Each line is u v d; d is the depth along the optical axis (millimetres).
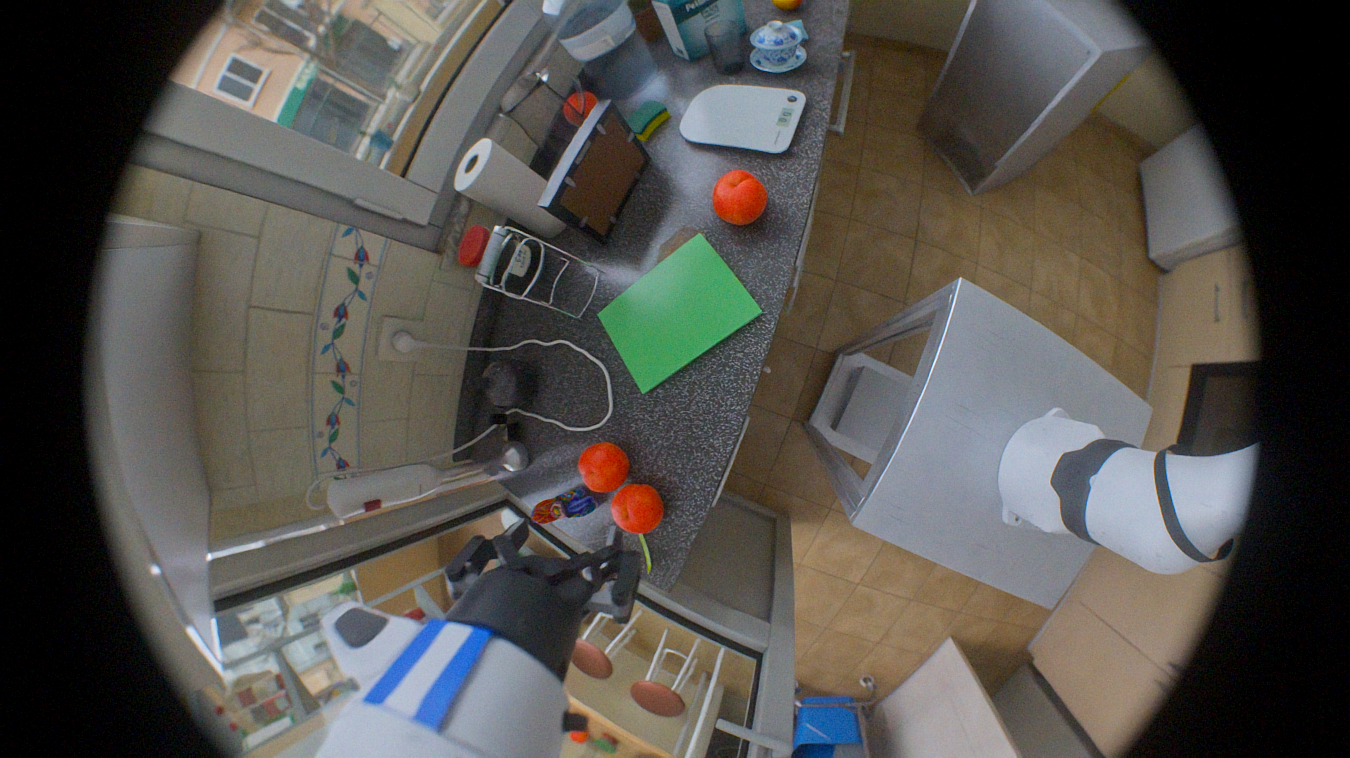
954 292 294
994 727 357
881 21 781
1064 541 203
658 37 477
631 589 168
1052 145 493
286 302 229
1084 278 654
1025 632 686
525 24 334
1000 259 853
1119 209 489
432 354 509
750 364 424
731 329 424
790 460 1230
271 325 216
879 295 1089
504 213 447
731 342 434
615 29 336
